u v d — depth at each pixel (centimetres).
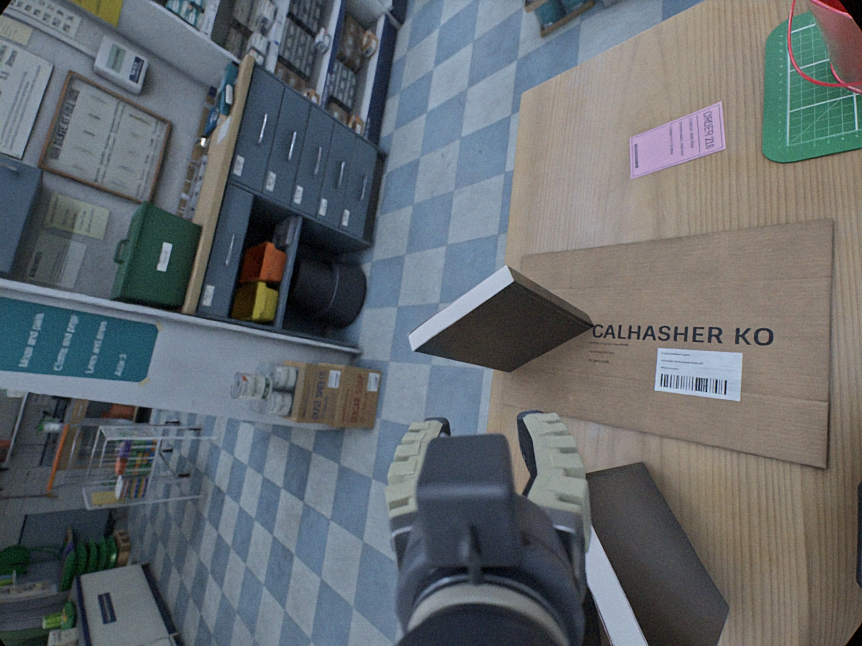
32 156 154.8
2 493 465.6
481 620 7.5
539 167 61.1
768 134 40.8
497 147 174.4
